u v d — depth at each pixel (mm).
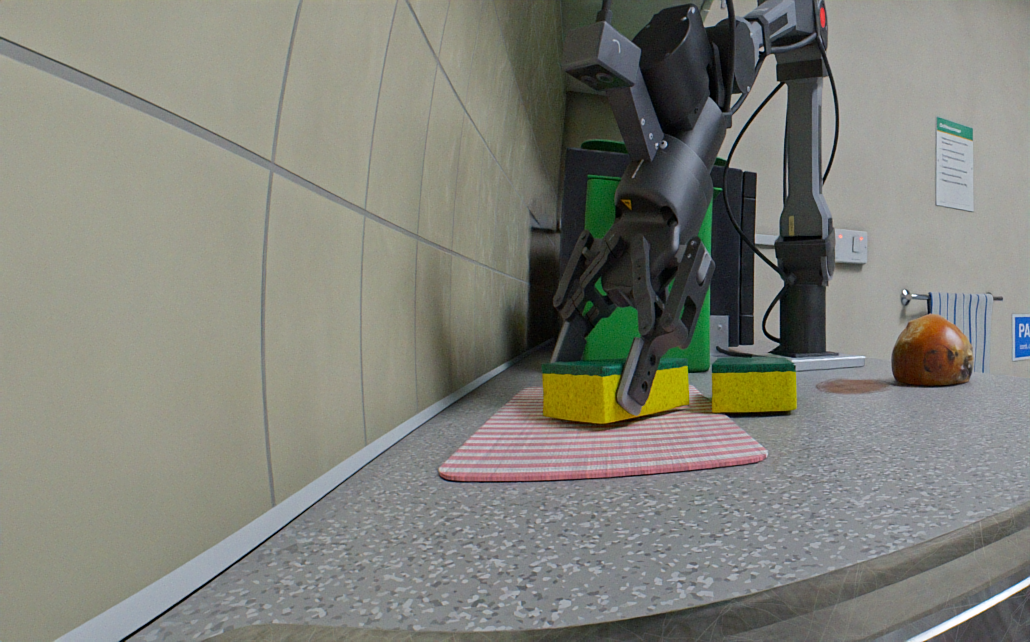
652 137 326
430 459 154
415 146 189
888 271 1847
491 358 418
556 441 227
